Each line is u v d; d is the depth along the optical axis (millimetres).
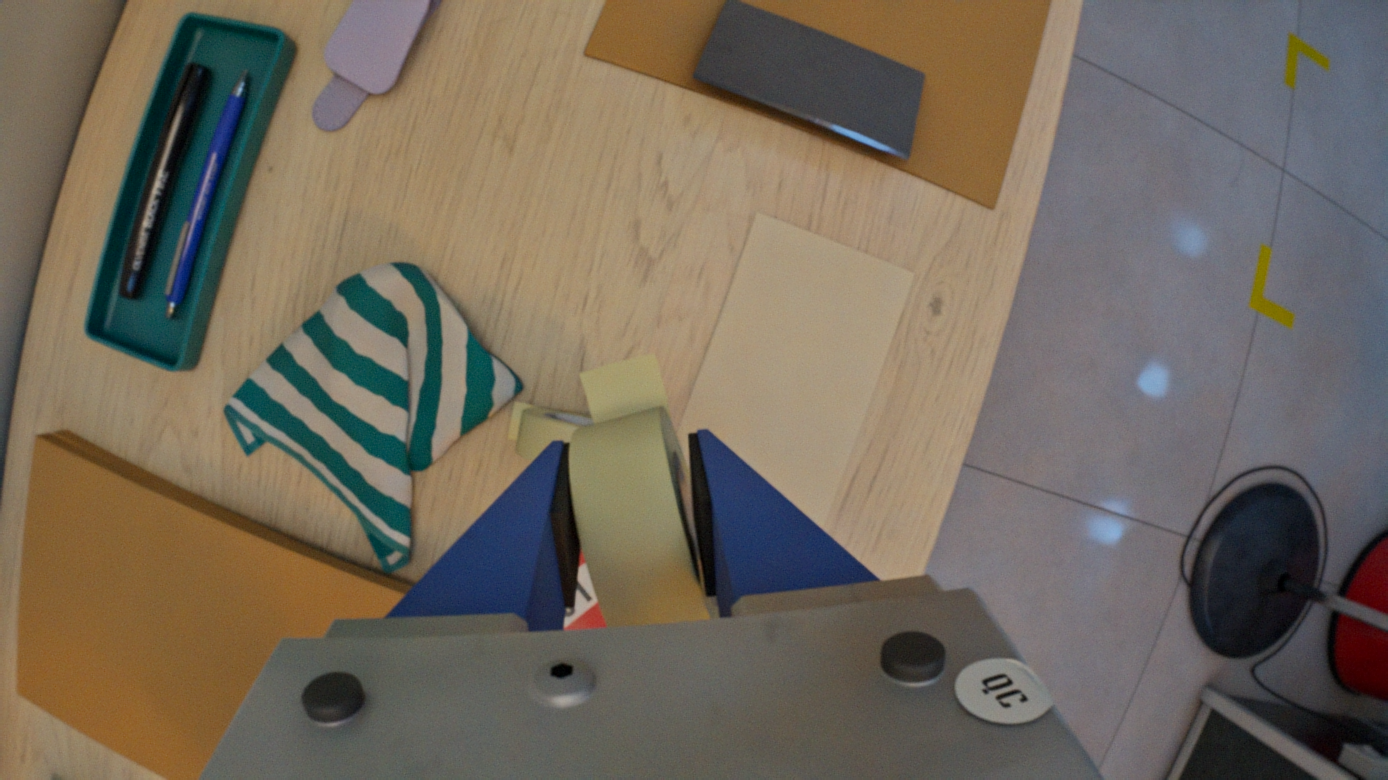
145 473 373
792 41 366
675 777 57
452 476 383
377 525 370
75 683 357
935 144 378
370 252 375
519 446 342
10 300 354
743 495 132
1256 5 1278
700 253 381
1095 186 1289
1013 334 1299
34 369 371
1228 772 1195
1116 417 1314
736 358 383
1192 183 1295
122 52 363
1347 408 1334
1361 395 1334
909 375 387
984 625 72
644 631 76
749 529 121
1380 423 1340
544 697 66
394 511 369
